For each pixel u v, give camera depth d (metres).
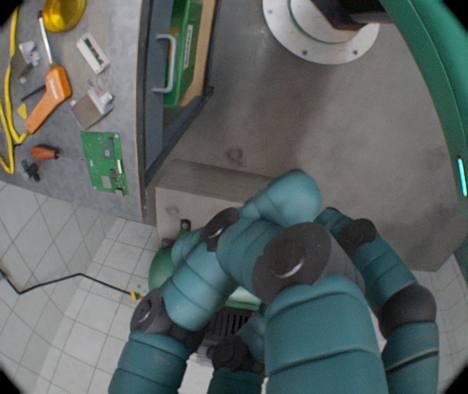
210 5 0.710
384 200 1.299
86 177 0.424
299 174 0.069
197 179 1.201
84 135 0.368
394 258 0.066
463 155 0.121
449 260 1.502
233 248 0.061
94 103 0.302
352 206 1.357
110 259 1.393
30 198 0.757
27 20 0.235
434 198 1.228
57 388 0.717
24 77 0.294
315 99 1.038
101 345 0.981
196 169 1.263
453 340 1.101
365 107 1.013
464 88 0.080
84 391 0.762
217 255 0.069
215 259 0.069
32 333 0.748
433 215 1.303
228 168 1.320
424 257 1.543
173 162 1.283
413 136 1.040
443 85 0.100
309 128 1.127
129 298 1.228
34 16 0.232
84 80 0.309
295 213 0.066
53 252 0.951
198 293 0.067
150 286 0.994
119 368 0.056
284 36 0.849
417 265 1.605
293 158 1.235
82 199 0.462
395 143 1.086
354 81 0.951
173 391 0.054
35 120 0.333
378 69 0.890
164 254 1.033
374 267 0.068
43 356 0.800
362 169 1.209
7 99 0.321
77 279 1.188
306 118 1.100
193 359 1.036
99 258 1.379
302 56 0.889
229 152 1.263
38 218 0.823
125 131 0.358
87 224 1.256
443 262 1.559
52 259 0.945
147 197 1.515
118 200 0.447
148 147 0.478
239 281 0.059
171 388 0.054
